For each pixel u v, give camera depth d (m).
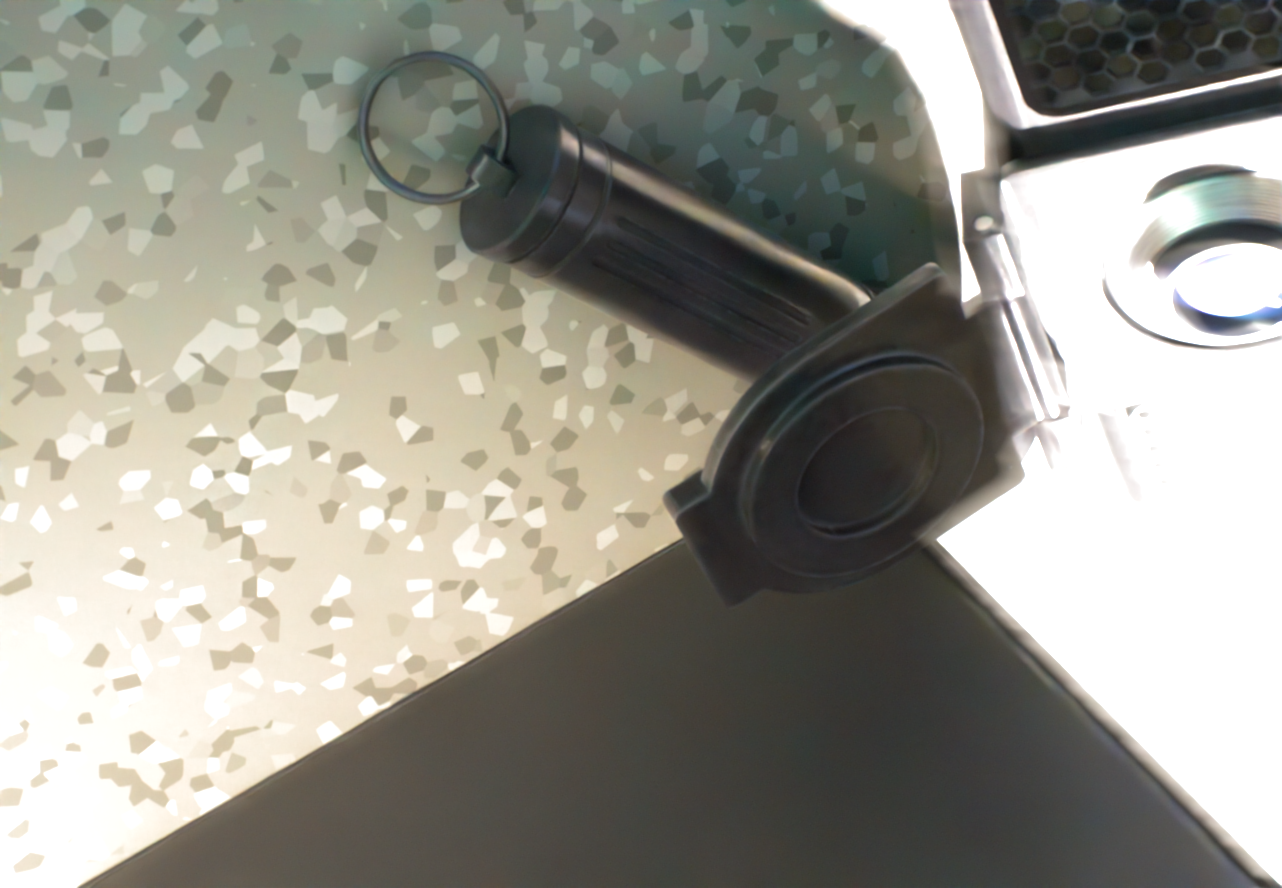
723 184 0.203
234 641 0.205
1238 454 0.204
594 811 0.195
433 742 0.209
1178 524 0.247
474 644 0.216
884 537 0.190
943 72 0.207
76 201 0.180
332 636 0.209
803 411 0.177
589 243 0.184
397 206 0.191
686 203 0.190
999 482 0.194
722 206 0.195
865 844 0.181
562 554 0.215
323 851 0.203
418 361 0.199
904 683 0.194
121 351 0.188
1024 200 0.180
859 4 0.200
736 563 0.187
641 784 0.196
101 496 0.193
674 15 0.193
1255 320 0.186
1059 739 0.183
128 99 0.178
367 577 0.208
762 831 0.186
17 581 0.194
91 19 0.173
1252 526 0.252
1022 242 0.184
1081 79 0.170
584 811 0.195
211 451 0.195
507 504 0.210
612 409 0.210
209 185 0.184
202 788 0.212
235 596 0.203
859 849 0.181
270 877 0.203
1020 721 0.186
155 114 0.179
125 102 0.178
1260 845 0.279
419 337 0.198
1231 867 0.167
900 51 0.204
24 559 0.193
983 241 0.175
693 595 0.213
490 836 0.197
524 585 0.215
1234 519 0.250
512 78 0.190
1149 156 0.175
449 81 0.188
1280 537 0.254
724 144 0.201
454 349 0.200
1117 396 0.198
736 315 0.193
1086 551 0.243
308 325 0.193
